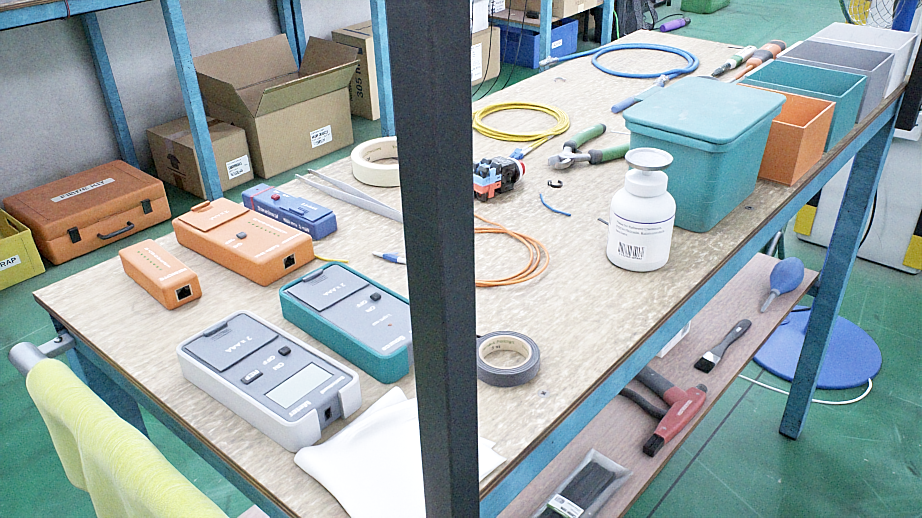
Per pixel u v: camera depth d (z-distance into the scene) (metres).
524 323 0.668
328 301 0.654
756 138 0.803
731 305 1.359
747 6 4.807
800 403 1.556
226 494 1.521
